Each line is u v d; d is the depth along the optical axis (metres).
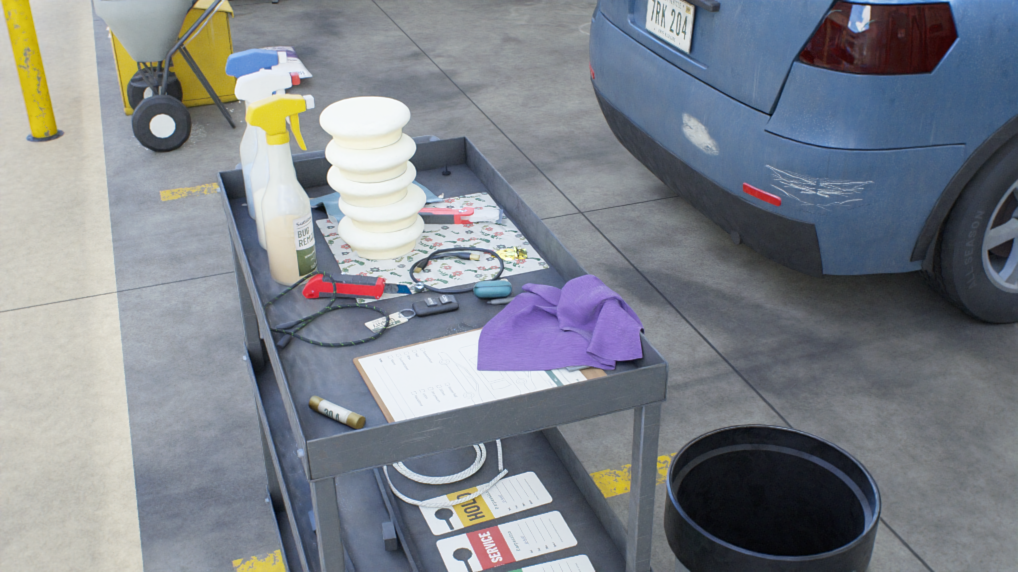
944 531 2.606
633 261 3.827
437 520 1.867
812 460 2.246
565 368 1.578
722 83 3.253
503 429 1.441
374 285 1.750
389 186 1.807
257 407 2.316
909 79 2.866
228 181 2.097
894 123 2.927
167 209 4.255
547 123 5.010
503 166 4.579
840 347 3.324
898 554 2.541
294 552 2.348
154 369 3.268
